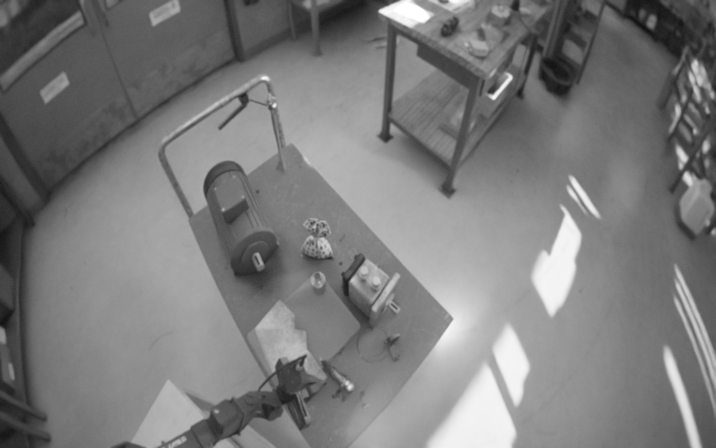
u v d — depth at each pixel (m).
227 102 1.019
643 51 3.556
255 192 1.083
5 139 1.509
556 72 2.791
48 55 1.704
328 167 2.174
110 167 2.295
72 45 1.854
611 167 1.982
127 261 1.733
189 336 1.457
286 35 3.373
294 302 0.831
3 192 1.602
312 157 2.241
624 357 1.068
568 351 1.219
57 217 1.950
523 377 1.203
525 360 1.256
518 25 1.656
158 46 2.501
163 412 0.653
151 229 1.895
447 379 1.278
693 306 1.004
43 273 1.602
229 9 2.763
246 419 0.491
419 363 0.706
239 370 1.359
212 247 0.949
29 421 0.885
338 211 1.019
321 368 0.717
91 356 1.297
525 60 3.015
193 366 1.355
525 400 1.126
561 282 1.482
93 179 2.214
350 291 0.770
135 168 2.269
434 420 1.162
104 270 1.678
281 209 1.034
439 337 0.743
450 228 1.814
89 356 1.294
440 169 2.108
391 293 0.739
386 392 0.668
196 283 1.659
